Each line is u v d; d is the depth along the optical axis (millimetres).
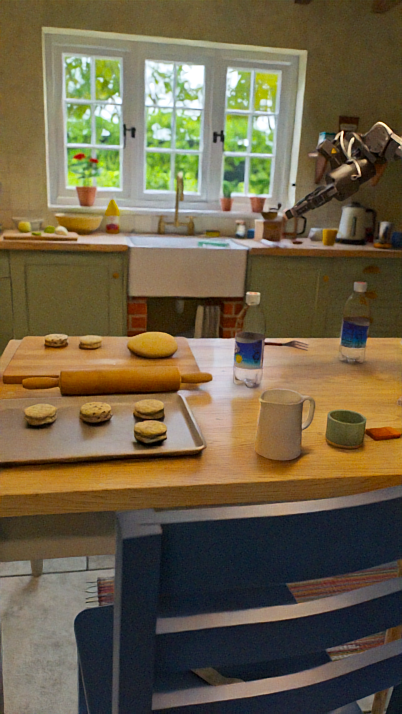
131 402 1201
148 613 511
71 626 1609
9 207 3252
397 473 962
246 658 573
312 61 3313
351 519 532
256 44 3232
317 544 529
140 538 473
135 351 1432
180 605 1077
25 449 982
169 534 493
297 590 1781
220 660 567
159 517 496
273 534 514
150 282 2922
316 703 637
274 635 571
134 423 1106
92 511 880
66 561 1879
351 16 3276
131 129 3366
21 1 2969
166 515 500
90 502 874
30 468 923
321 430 1117
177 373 1264
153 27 3114
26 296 2862
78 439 1028
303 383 1376
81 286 2903
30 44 3035
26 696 1388
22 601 1694
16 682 1425
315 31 3266
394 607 620
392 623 628
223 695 606
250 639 566
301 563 531
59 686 1419
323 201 1266
